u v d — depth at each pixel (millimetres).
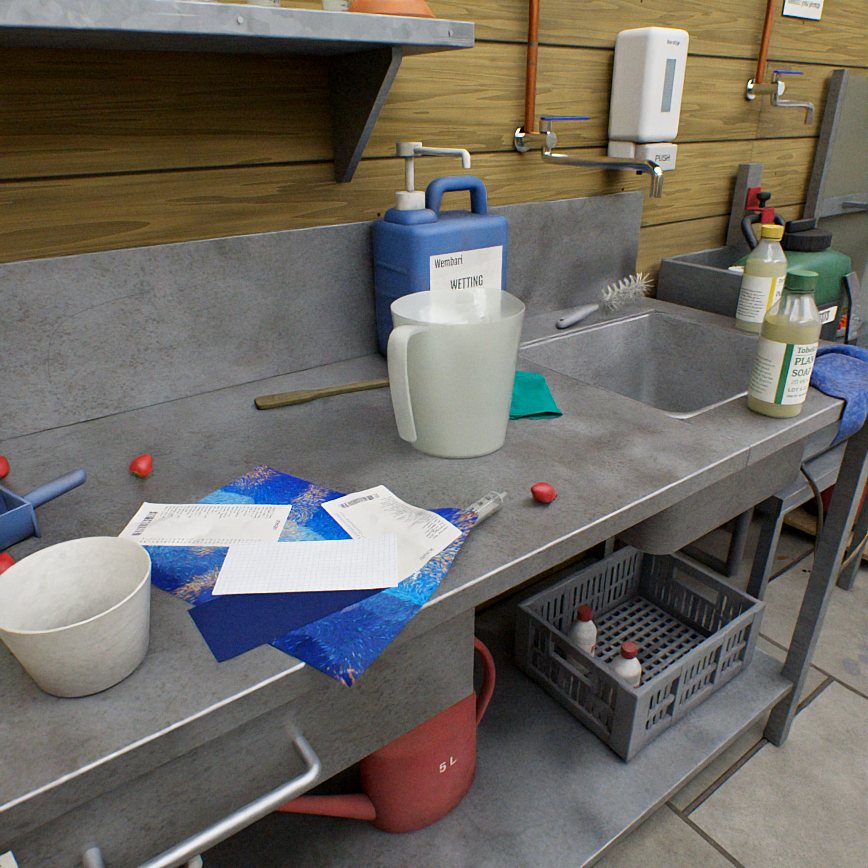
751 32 1479
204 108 884
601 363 1331
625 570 1550
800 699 1572
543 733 1277
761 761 1423
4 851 424
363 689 574
